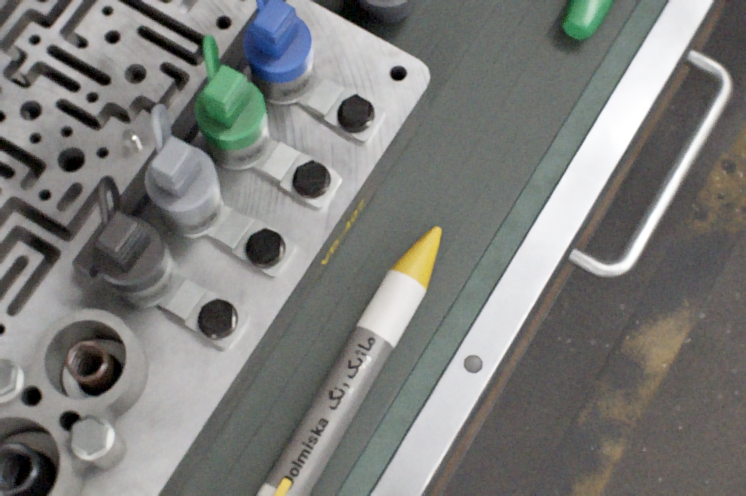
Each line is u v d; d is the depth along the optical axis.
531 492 1.287
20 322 0.403
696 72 1.446
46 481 0.385
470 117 0.459
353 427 0.421
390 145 0.428
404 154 0.454
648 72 0.468
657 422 1.312
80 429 0.366
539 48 0.468
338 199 0.418
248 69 0.433
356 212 0.432
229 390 0.400
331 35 0.438
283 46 0.401
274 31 0.389
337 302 0.435
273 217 0.415
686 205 1.392
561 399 1.319
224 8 0.441
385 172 0.443
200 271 0.409
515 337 0.439
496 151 0.454
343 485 0.418
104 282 0.408
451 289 0.437
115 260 0.374
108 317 0.385
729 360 1.334
